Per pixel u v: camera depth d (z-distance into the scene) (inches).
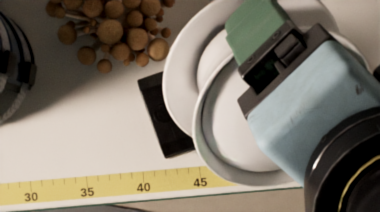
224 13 21.18
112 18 32.88
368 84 15.08
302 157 15.44
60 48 35.32
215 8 20.82
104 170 35.23
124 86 35.24
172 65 21.31
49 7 33.54
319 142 15.29
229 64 19.86
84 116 35.27
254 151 20.77
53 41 35.33
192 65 21.83
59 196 35.26
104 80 35.26
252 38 17.77
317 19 21.88
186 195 35.16
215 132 20.52
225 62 19.54
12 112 34.15
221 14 21.15
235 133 20.41
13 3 35.39
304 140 15.33
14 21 35.39
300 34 16.73
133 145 35.20
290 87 15.69
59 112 35.30
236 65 19.82
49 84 35.32
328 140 15.09
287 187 35.08
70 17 35.32
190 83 22.05
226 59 19.53
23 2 35.38
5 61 29.56
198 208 68.54
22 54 32.99
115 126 35.23
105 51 33.03
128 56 33.00
